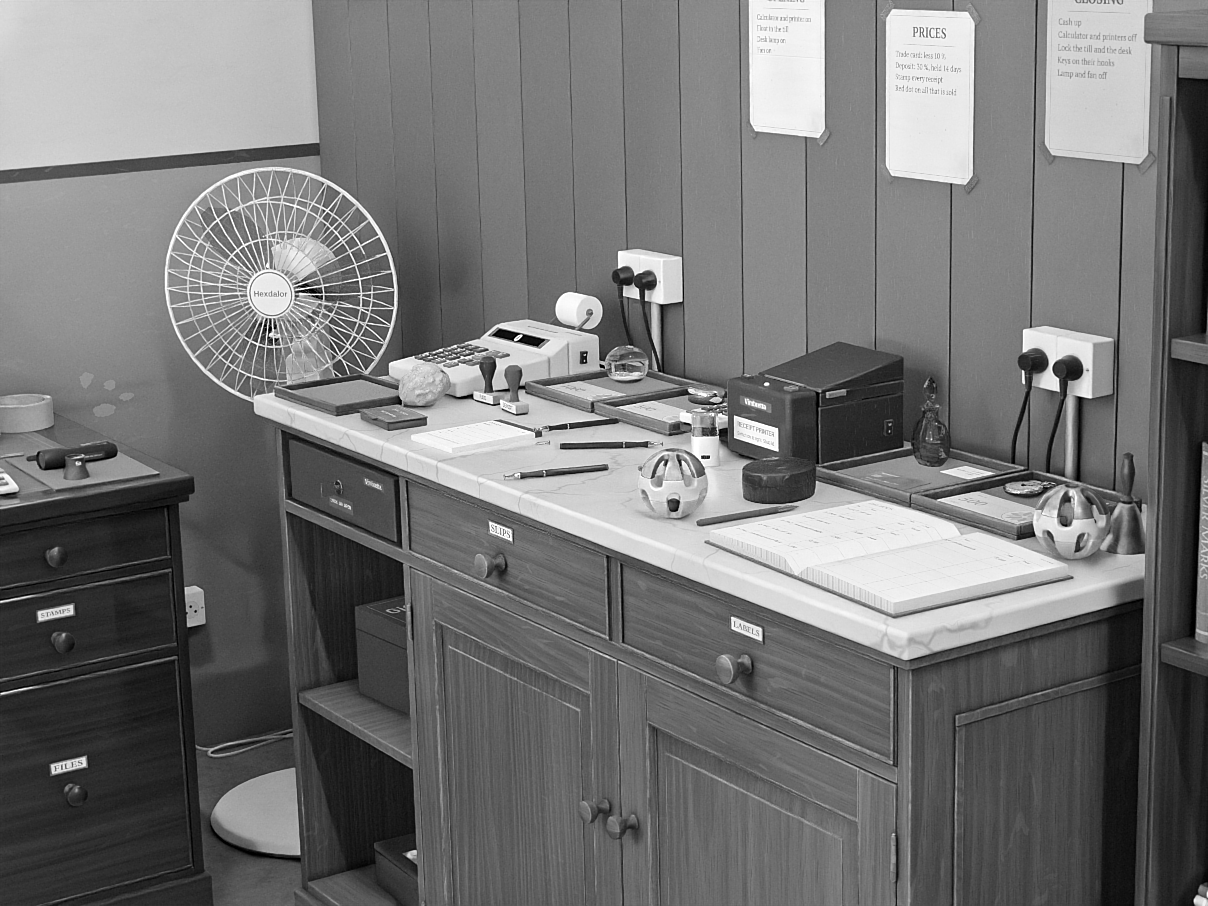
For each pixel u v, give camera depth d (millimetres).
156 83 4293
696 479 2726
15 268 4205
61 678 3584
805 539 2585
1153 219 2733
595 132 3691
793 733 2529
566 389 3463
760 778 2607
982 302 3001
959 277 3030
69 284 4268
